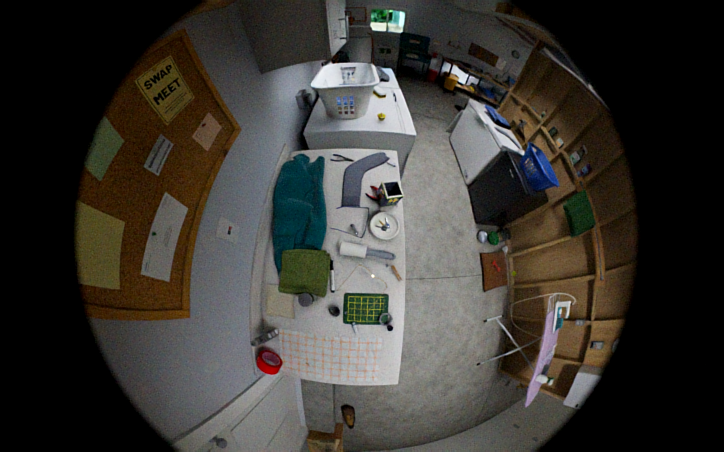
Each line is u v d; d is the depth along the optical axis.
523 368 0.722
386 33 1.728
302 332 0.573
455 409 0.956
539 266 0.994
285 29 0.193
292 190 0.690
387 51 2.052
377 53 2.152
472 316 1.346
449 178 1.816
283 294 0.615
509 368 0.938
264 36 0.195
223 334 0.351
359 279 0.636
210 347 0.275
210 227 0.354
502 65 1.406
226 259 0.428
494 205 1.262
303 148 1.065
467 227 1.629
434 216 1.669
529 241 1.185
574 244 0.525
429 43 1.777
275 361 0.511
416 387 1.142
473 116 1.283
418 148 1.956
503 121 1.033
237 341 0.411
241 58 0.225
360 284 0.630
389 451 0.723
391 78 1.027
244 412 0.291
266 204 0.652
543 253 0.953
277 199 0.646
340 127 0.778
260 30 0.160
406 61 2.538
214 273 0.366
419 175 1.821
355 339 0.566
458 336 1.294
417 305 1.418
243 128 0.417
